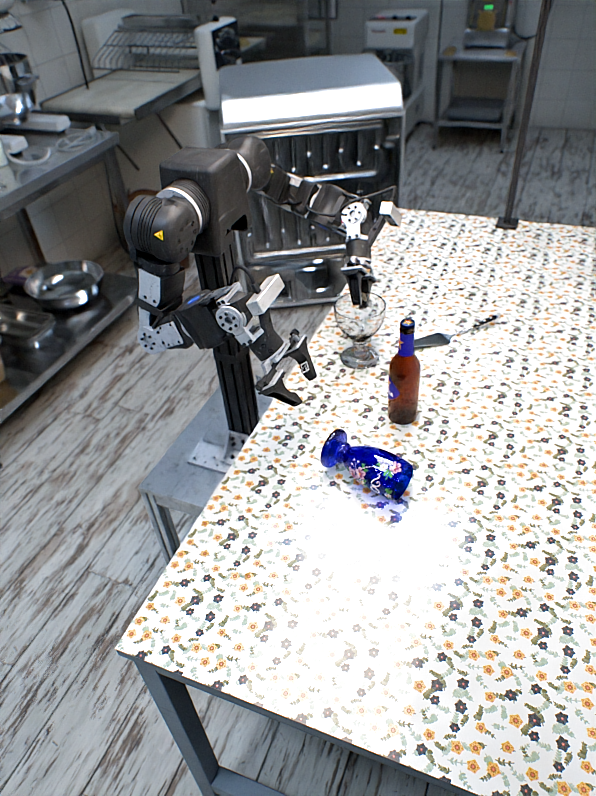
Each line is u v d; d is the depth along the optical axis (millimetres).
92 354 2798
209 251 1144
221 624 897
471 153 4420
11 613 1814
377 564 958
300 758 1470
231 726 1535
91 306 2737
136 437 2358
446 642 856
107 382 2632
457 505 1036
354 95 2391
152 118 3161
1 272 2928
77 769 1483
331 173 2558
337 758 1465
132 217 1019
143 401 2521
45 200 3091
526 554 955
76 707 1594
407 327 1056
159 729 1540
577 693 794
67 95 2830
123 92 2814
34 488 2188
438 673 824
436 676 821
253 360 2689
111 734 1538
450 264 1657
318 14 3992
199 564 977
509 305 1488
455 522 1009
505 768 734
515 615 880
